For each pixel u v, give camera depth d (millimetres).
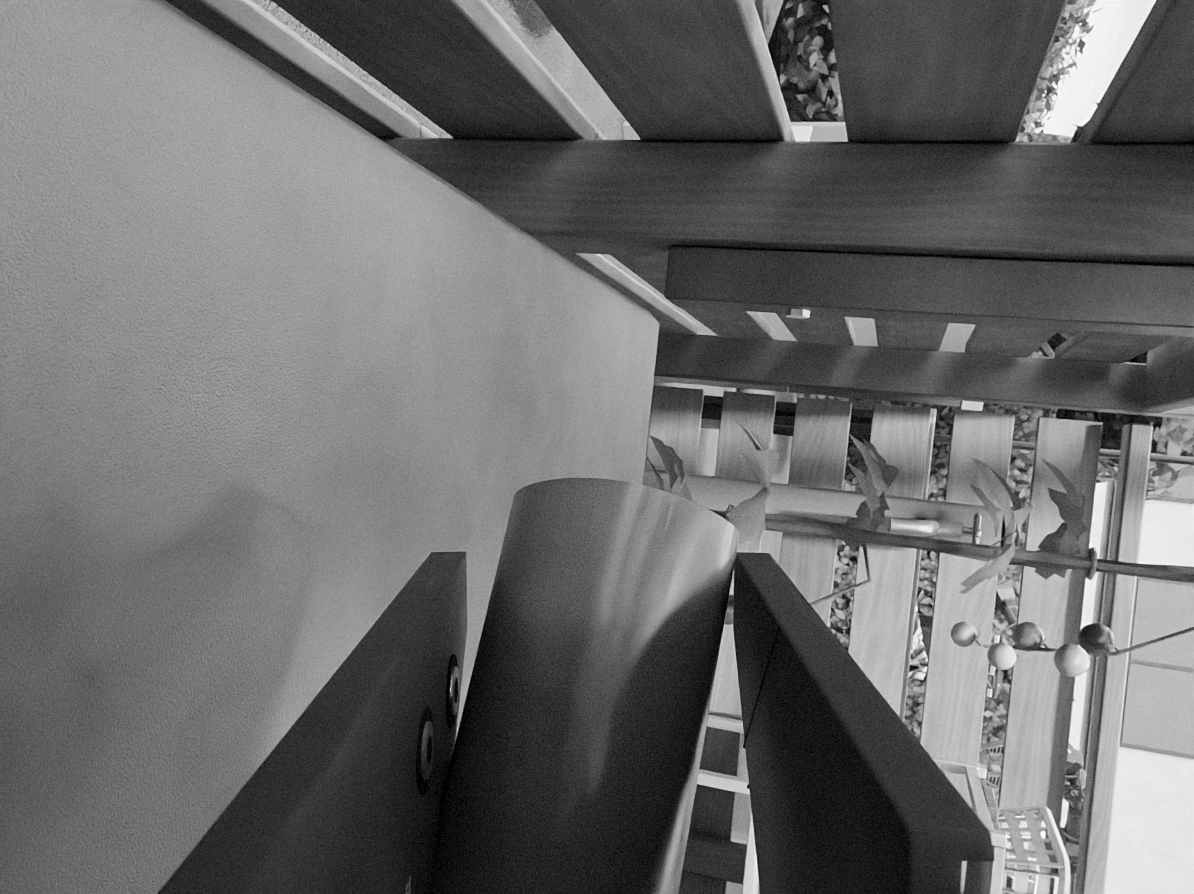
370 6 483
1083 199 567
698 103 570
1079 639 923
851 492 1582
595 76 544
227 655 217
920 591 6542
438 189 289
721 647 1820
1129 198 560
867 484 981
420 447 295
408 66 559
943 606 1710
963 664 1699
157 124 182
